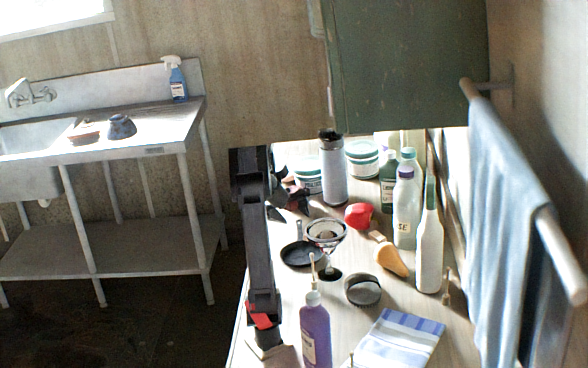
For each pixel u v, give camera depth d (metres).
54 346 3.128
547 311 0.828
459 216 1.642
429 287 1.515
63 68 3.343
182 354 2.902
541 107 0.800
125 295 3.413
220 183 3.496
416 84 1.148
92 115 3.332
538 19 0.746
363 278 1.570
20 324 3.350
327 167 1.930
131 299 3.370
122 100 3.345
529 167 0.668
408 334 1.399
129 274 3.197
